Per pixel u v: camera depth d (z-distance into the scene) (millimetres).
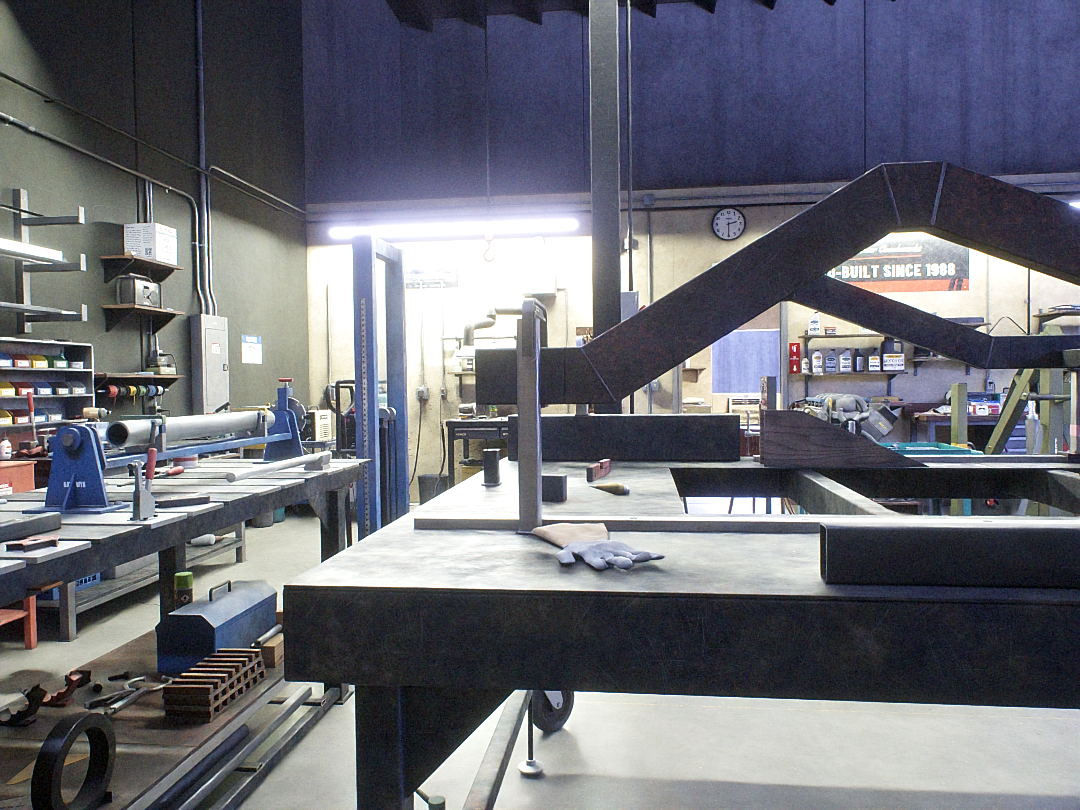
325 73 8902
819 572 1085
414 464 8286
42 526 1781
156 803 2109
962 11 10798
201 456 5349
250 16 7178
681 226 7892
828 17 11006
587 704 3060
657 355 1385
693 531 1391
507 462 2630
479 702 1073
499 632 1019
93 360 4794
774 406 5742
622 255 7969
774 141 11140
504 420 7328
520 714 2155
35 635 3814
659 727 2849
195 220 6211
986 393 7370
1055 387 4298
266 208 7452
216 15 6595
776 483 2656
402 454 4322
